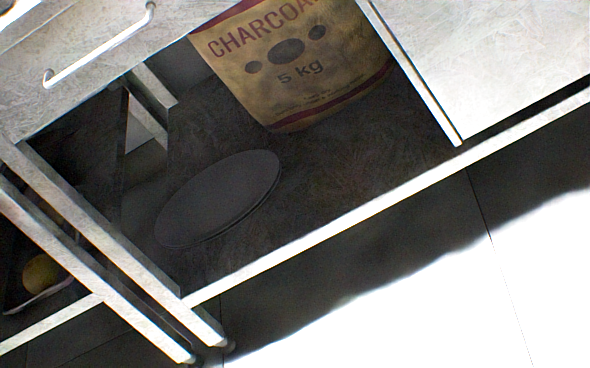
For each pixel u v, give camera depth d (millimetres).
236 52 1769
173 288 1803
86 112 2266
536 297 1590
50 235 1657
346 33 1764
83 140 2181
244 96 1845
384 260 1851
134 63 1448
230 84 1834
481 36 1494
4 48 1385
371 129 1818
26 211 1619
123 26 1403
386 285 1805
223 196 1912
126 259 1719
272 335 1888
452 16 1464
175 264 1885
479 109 1590
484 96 1573
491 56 1521
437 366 1615
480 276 1690
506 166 1828
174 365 1990
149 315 1836
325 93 1822
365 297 1815
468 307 1660
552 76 1558
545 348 1513
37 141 2218
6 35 1371
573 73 1557
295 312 1894
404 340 1693
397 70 1893
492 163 1855
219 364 1917
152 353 2054
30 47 1408
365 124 1838
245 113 2099
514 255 1677
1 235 2117
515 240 1697
